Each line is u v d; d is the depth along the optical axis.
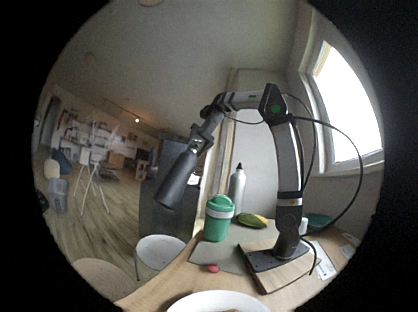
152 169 1.016
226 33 0.689
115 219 0.869
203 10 0.410
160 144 7.214
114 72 1.179
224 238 0.250
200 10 0.410
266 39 0.618
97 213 0.731
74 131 1.763
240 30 0.611
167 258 0.336
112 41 0.508
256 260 0.137
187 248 0.200
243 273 0.116
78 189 0.826
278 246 0.144
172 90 1.901
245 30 0.594
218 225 0.244
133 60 1.038
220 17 0.488
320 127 0.507
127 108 2.774
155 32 0.643
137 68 1.236
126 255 0.443
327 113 0.431
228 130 1.923
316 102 0.542
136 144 5.333
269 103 0.235
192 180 1.072
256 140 0.934
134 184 2.771
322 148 0.480
